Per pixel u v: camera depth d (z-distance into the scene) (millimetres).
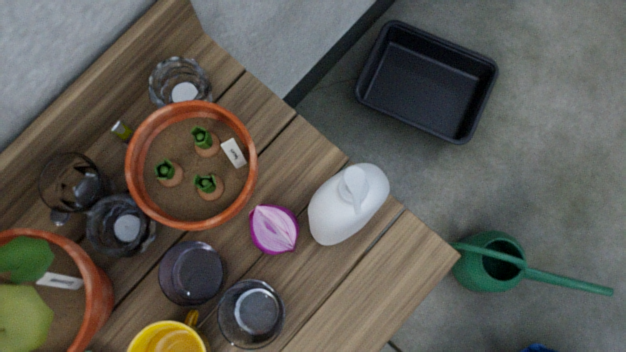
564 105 1706
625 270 1608
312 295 780
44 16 601
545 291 1601
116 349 770
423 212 1651
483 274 1428
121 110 822
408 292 778
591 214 1641
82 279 654
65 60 682
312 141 822
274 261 790
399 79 1728
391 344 1587
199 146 662
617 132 1686
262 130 827
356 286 781
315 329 771
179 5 746
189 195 690
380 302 776
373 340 766
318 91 1729
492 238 1446
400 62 1739
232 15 953
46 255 557
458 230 1639
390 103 1714
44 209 810
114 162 821
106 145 827
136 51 742
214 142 692
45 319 518
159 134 706
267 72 1302
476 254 1442
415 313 1596
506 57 1739
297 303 778
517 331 1581
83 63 715
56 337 650
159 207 689
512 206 1649
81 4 634
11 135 702
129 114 835
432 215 1649
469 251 1464
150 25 725
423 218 1648
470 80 1723
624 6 1764
